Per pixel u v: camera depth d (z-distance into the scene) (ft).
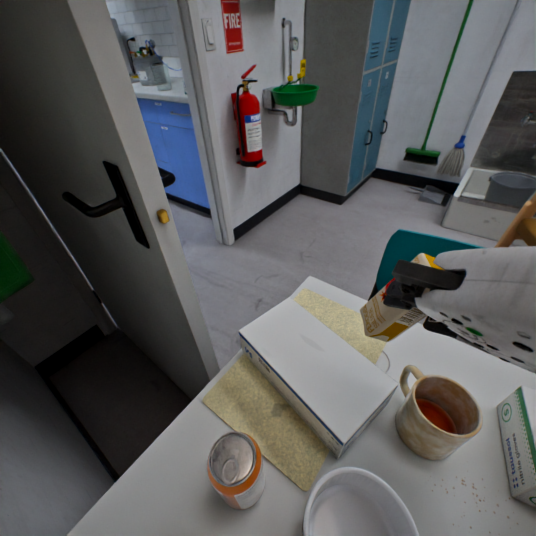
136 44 8.501
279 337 1.592
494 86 6.414
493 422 1.407
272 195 7.593
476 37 6.195
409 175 8.507
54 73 1.254
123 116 1.159
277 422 1.465
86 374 4.490
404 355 1.716
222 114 5.278
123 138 1.192
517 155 6.786
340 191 7.783
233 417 1.500
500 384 1.545
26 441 1.904
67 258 4.021
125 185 1.414
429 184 8.297
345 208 7.876
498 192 6.350
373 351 1.740
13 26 1.264
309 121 7.223
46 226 3.672
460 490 1.218
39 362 4.302
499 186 6.286
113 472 3.283
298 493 1.244
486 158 7.165
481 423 1.128
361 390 1.331
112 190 1.572
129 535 1.182
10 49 1.426
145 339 3.776
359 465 1.307
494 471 1.261
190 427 1.486
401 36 6.782
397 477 1.264
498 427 1.389
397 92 7.575
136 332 3.979
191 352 2.429
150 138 7.429
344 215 7.600
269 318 1.700
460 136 7.252
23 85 1.585
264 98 5.921
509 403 1.357
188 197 7.853
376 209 7.730
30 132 2.008
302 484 1.258
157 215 1.466
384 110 7.723
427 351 1.725
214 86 4.917
